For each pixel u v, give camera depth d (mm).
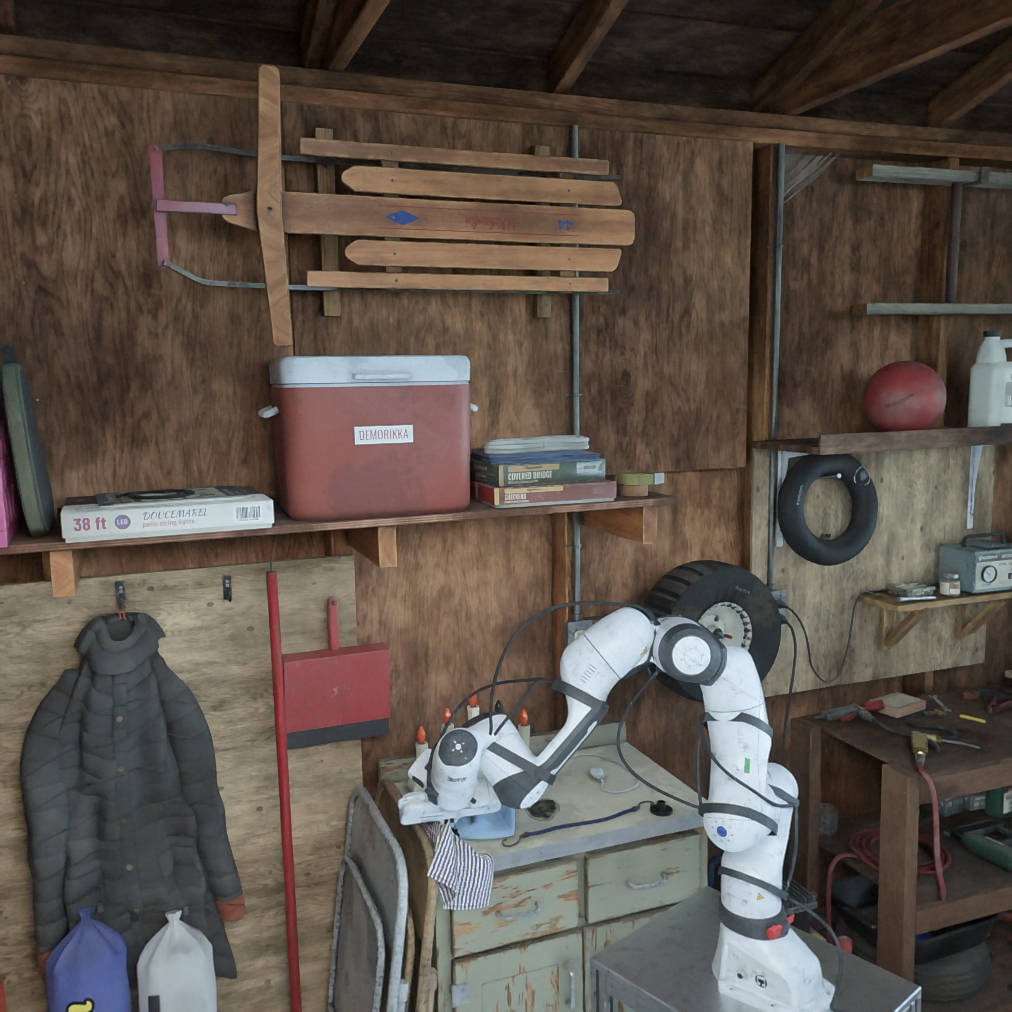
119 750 1953
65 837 1953
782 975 1716
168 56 1974
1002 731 2604
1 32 1910
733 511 2725
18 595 1975
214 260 2043
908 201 2813
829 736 2757
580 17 2183
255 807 2211
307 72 2076
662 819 2115
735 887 1767
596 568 2586
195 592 2102
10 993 2068
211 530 1794
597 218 2168
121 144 1953
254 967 2258
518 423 2345
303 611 2195
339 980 2184
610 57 2381
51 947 1960
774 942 1750
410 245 2019
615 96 2437
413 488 1959
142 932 2019
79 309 1961
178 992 1899
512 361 2319
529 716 2566
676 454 2520
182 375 2048
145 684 1985
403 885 1832
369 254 1990
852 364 2813
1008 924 2872
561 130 2292
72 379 1972
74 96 1913
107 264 1970
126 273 1985
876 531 2794
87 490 2008
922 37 2090
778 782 1786
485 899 1965
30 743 1925
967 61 2627
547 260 2136
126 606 2052
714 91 2538
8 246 1903
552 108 2288
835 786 2989
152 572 2065
